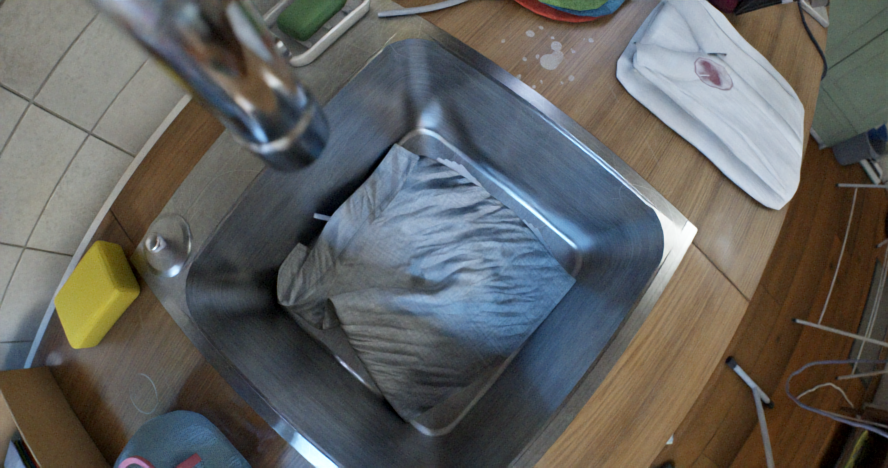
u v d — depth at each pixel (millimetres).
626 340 297
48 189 232
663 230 312
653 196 317
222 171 319
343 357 479
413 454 389
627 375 294
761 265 309
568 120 328
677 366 294
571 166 362
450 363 475
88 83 216
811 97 345
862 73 842
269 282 466
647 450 282
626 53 336
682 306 303
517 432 316
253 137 82
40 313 282
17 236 217
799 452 1078
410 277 491
